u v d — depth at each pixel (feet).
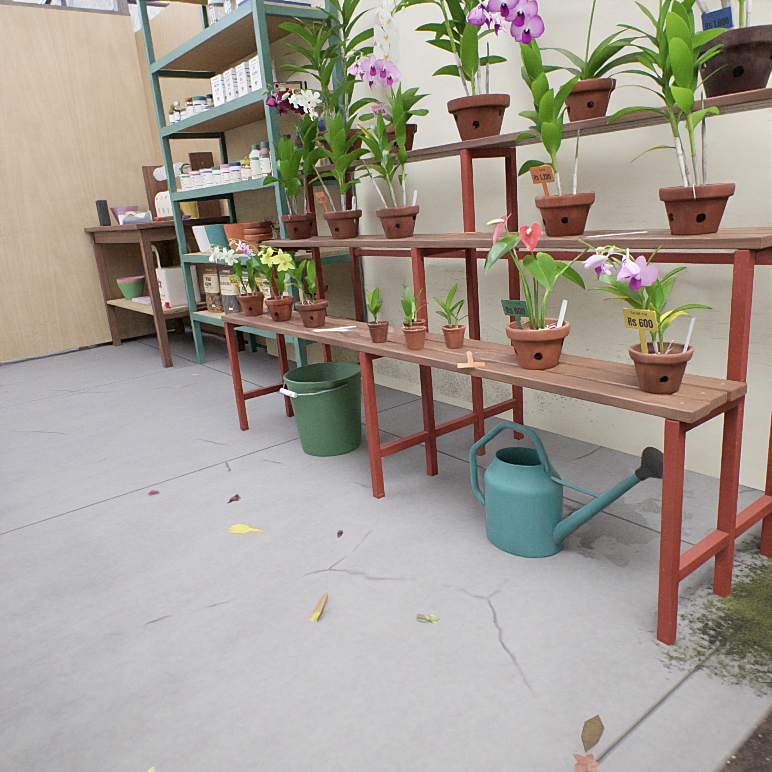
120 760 3.342
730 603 4.138
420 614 4.235
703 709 3.340
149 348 14.043
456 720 3.408
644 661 3.707
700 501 5.454
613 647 3.840
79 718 3.651
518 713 3.418
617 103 5.756
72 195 13.800
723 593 4.197
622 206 5.950
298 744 3.344
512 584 4.537
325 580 4.784
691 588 4.322
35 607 4.764
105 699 3.780
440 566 4.834
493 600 4.379
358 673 3.810
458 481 6.235
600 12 5.683
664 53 3.892
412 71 7.663
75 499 6.592
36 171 13.321
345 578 4.787
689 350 3.580
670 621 3.769
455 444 7.161
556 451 6.735
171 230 11.740
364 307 9.501
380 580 4.723
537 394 7.305
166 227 11.677
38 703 3.795
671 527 3.611
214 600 4.657
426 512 5.679
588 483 5.957
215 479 6.784
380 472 5.972
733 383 3.742
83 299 14.279
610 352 6.419
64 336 14.172
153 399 10.019
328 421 6.977
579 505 5.566
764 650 3.711
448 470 6.503
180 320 15.404
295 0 9.029
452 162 7.499
